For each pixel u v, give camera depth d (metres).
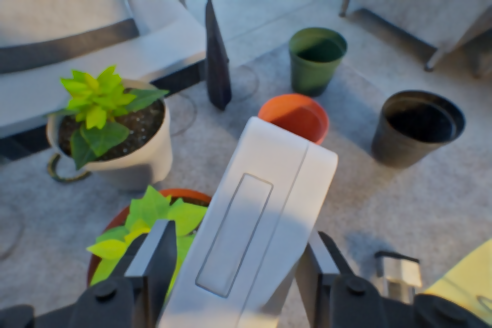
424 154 0.456
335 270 0.084
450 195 0.485
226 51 1.979
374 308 0.069
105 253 0.235
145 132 0.419
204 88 0.629
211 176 0.510
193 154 0.536
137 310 0.078
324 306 0.082
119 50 0.762
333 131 0.561
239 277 0.092
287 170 0.098
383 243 0.443
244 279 0.092
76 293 0.413
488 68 1.834
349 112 0.586
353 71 0.651
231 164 0.097
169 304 0.089
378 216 0.466
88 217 0.472
